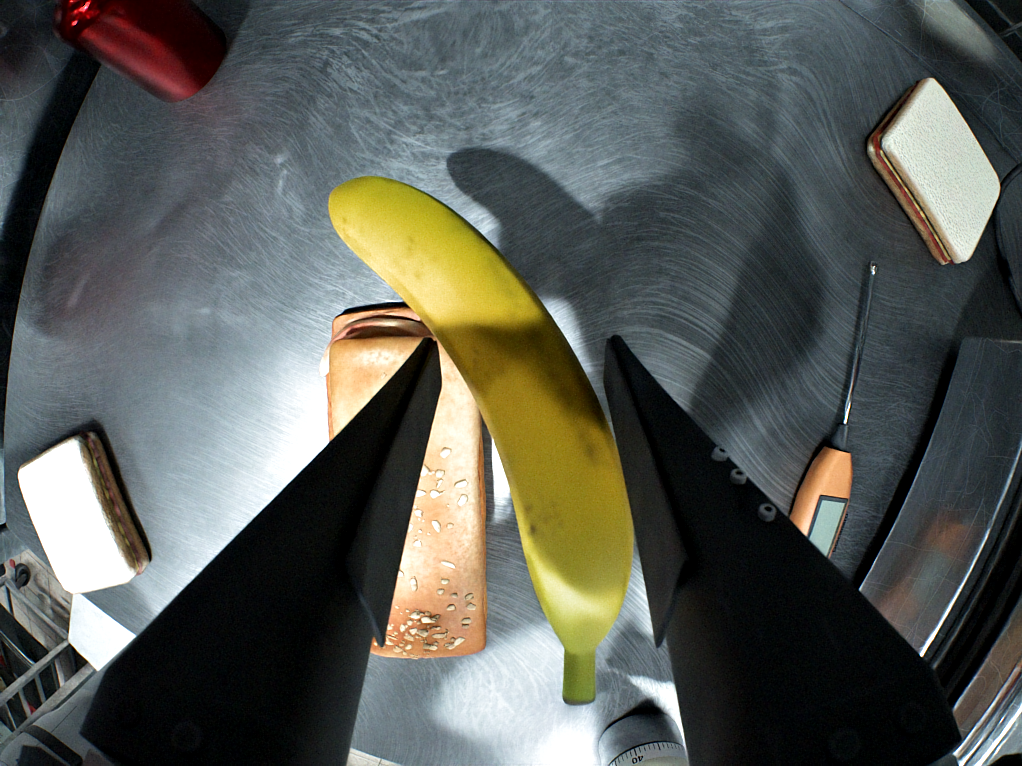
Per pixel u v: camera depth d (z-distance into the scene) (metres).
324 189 0.259
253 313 0.267
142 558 0.274
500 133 0.258
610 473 0.126
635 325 0.273
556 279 0.269
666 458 0.089
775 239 0.268
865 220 0.267
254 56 0.246
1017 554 0.176
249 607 0.056
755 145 0.261
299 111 0.253
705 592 0.063
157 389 0.270
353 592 0.070
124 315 0.264
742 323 0.274
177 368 0.269
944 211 0.239
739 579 0.061
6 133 0.193
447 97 0.255
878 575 0.268
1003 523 0.191
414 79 0.253
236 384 0.271
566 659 0.132
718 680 0.052
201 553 0.284
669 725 0.290
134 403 0.271
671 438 0.093
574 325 0.272
